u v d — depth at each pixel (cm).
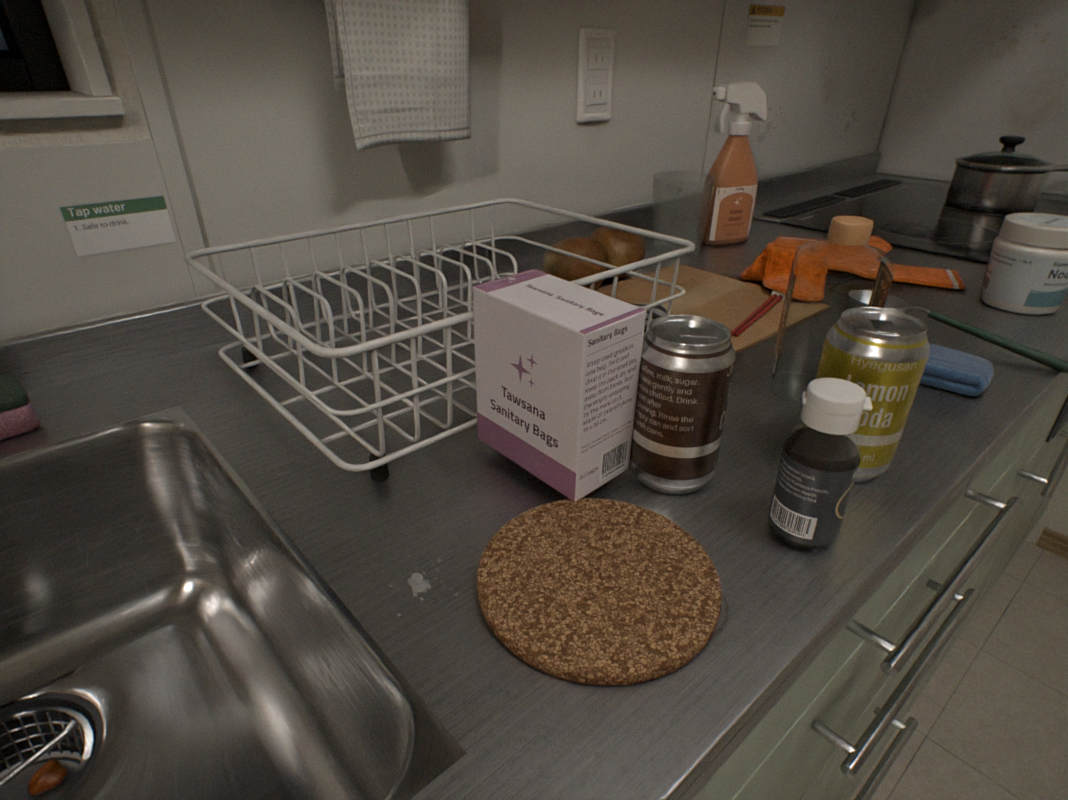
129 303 64.4
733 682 33.2
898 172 163.5
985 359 63.1
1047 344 71.3
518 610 36.2
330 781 46.9
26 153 55.2
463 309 80.1
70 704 54.6
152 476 57.8
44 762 55.5
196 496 58.6
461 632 35.9
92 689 54.7
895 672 46.0
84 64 55.5
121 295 63.7
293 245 73.2
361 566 40.5
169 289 66.3
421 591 38.6
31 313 59.5
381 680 34.4
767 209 130.2
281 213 71.0
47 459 52.4
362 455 51.4
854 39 138.0
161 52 58.7
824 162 149.5
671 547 40.8
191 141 62.8
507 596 37.1
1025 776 115.2
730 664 34.2
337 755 46.7
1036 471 108.2
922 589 70.3
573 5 86.7
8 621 54.5
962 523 72.2
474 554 41.4
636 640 34.4
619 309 41.6
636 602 36.8
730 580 39.6
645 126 104.8
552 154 93.8
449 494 47.0
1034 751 119.2
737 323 75.2
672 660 33.3
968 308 81.0
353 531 43.4
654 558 39.9
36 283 58.9
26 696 54.4
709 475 46.3
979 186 125.4
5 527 52.0
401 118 70.2
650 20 96.9
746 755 43.2
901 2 145.4
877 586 42.6
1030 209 125.6
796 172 140.2
